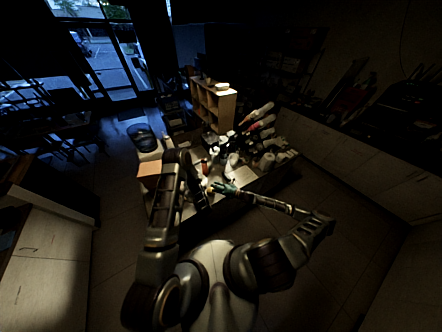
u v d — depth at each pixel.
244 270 0.456
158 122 3.937
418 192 1.650
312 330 1.236
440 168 1.512
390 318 1.085
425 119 1.693
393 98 1.684
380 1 1.827
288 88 3.060
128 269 1.532
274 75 3.572
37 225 1.157
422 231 1.616
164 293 0.340
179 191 0.478
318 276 1.509
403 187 1.743
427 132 1.911
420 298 1.062
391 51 1.905
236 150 1.547
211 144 1.517
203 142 1.635
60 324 1.016
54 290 1.072
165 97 2.441
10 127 2.286
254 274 0.439
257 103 3.932
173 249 0.403
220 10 1.772
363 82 2.044
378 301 1.267
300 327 1.248
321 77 2.716
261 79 3.671
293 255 0.430
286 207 0.790
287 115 2.773
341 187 2.374
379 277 1.509
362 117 1.980
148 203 1.166
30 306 0.907
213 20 1.943
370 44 2.038
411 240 1.615
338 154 2.243
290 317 1.290
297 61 2.632
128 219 1.932
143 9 3.422
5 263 0.869
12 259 0.922
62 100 3.462
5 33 2.697
